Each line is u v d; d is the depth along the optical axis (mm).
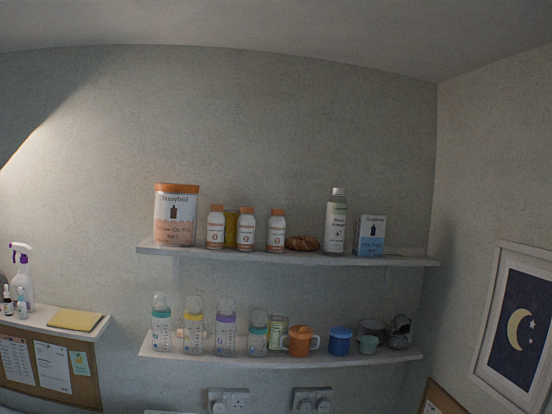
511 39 704
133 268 1126
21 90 1017
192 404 1190
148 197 1115
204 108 1116
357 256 1047
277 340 1082
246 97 1131
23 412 1098
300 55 1137
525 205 775
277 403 1233
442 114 1191
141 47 1069
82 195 1083
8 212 1046
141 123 1093
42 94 1032
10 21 750
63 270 1092
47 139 1049
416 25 780
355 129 1187
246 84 1128
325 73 1159
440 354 1081
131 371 1150
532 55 714
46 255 1079
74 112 1056
